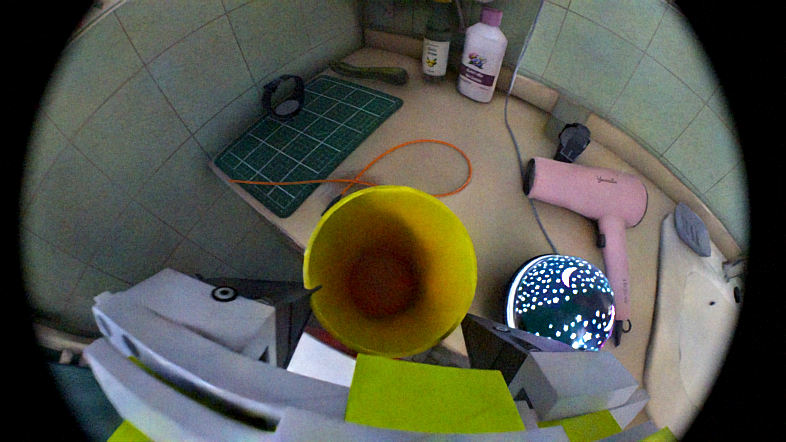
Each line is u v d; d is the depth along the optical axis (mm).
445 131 387
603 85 303
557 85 370
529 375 60
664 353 185
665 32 150
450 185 337
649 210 306
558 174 266
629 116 303
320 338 287
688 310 283
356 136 383
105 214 244
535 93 403
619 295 222
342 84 459
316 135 389
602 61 273
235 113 391
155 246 359
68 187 170
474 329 108
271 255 721
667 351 185
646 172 332
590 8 219
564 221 304
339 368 217
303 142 383
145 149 272
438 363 949
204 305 54
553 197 279
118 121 210
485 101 418
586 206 264
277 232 403
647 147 310
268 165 365
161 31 194
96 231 236
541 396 51
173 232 388
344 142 378
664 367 176
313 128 398
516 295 209
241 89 373
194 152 358
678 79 182
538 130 390
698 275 235
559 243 290
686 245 253
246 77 366
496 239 297
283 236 399
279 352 71
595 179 250
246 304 61
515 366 68
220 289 62
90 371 195
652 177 327
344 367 218
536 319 177
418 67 488
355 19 480
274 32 351
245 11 280
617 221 244
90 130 175
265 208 331
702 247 239
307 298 100
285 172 355
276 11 324
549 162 276
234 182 357
